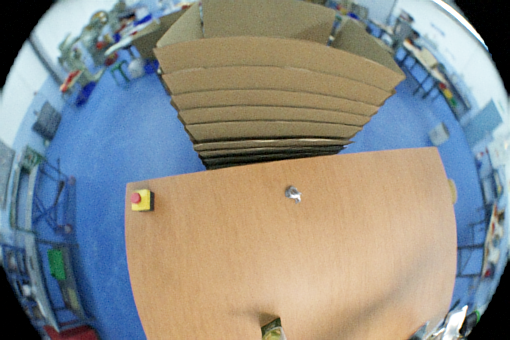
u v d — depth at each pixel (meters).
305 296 0.420
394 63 0.348
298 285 0.434
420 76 2.615
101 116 1.870
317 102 0.475
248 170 0.558
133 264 0.441
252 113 0.524
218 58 0.328
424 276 0.385
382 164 0.569
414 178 0.548
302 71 0.358
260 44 0.292
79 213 1.341
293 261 0.461
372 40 0.406
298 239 0.484
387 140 1.676
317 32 0.633
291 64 0.352
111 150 1.634
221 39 0.271
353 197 0.525
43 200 1.344
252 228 0.497
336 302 0.405
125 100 1.939
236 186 0.540
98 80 2.319
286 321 0.391
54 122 1.786
